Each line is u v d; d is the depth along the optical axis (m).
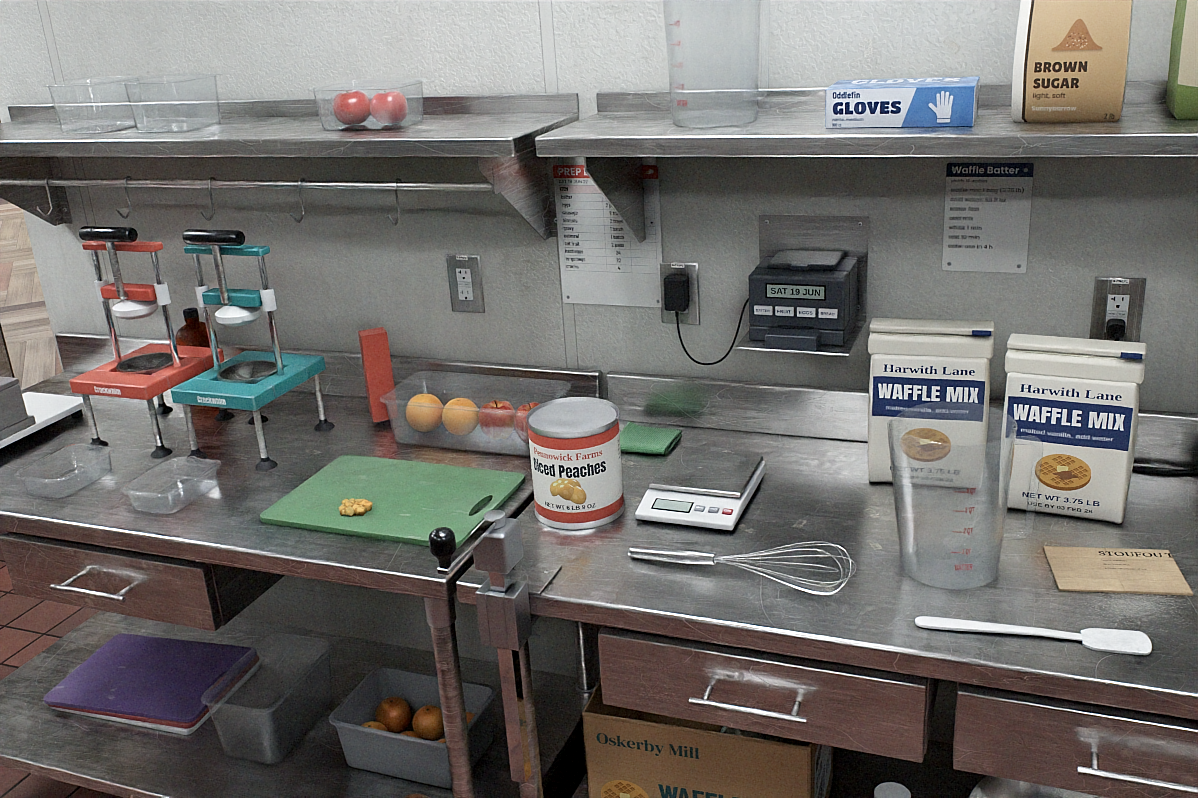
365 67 2.304
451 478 2.111
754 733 2.016
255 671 2.711
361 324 2.535
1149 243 1.890
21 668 2.793
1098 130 1.606
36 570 2.156
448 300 2.429
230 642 2.842
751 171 2.091
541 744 2.396
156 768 2.403
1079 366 1.755
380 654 2.750
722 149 1.790
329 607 2.885
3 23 2.600
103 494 2.170
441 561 1.530
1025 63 1.680
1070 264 1.947
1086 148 1.600
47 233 2.781
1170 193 1.853
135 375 2.333
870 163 2.009
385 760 2.315
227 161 2.510
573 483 1.883
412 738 2.251
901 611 1.620
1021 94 1.698
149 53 2.483
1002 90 1.878
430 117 2.233
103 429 2.490
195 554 1.969
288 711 2.560
